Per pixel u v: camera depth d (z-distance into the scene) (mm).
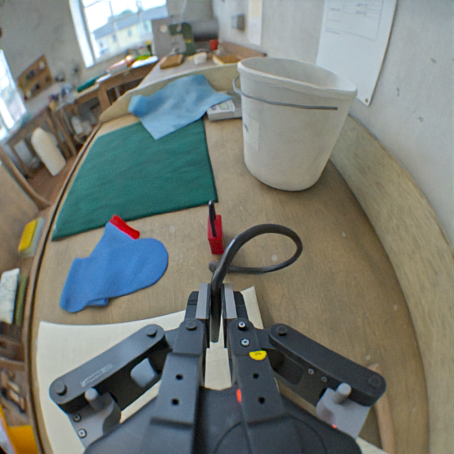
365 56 196
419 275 176
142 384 56
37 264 240
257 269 246
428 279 157
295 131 228
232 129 463
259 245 277
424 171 165
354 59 224
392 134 213
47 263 253
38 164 2033
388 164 222
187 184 346
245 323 77
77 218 311
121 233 281
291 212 309
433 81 96
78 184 375
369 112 249
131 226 301
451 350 84
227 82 612
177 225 300
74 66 1313
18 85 891
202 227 297
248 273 254
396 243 228
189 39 986
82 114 1910
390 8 87
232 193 335
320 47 298
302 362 57
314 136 229
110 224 291
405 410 98
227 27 1010
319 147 248
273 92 197
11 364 298
